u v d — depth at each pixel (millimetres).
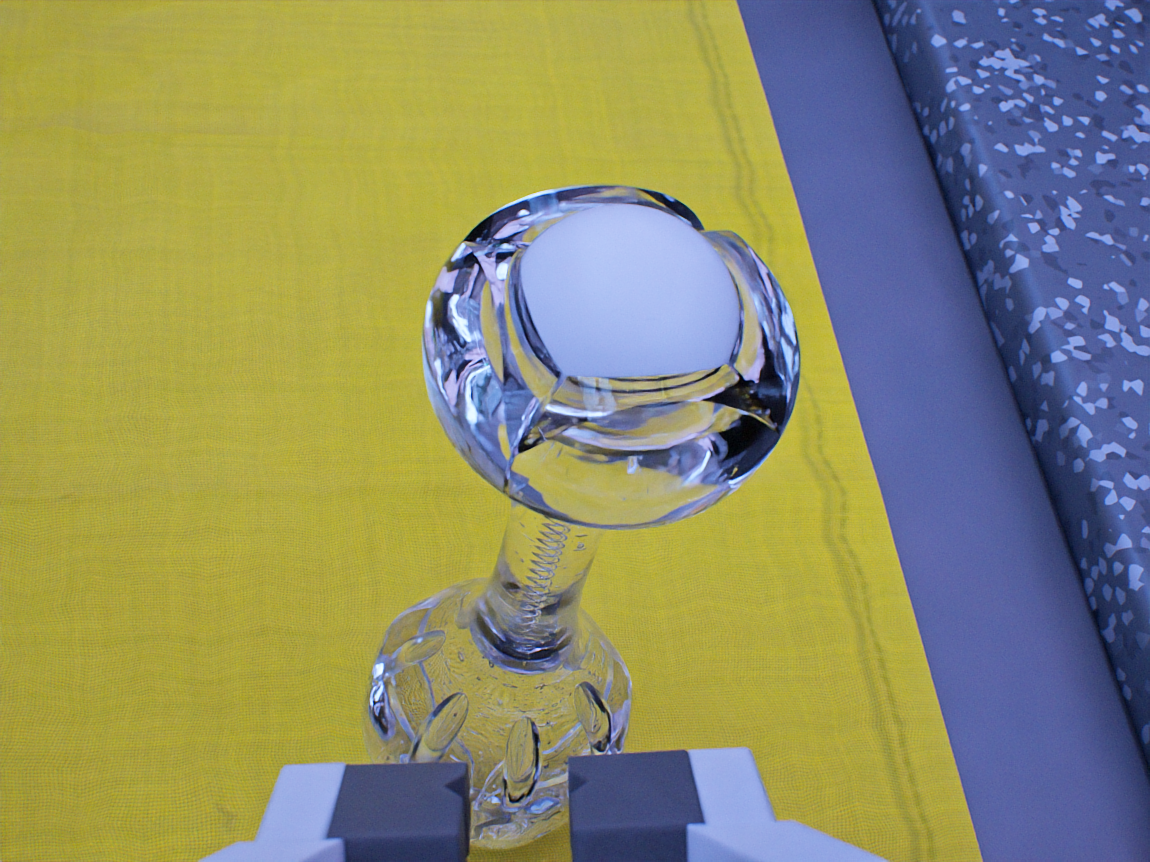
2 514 238
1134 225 300
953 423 281
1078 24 332
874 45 336
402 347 269
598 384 141
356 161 291
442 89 305
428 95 304
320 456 254
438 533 249
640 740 235
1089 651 258
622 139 306
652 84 316
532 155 300
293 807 124
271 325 267
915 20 329
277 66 302
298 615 237
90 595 233
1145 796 245
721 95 318
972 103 312
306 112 296
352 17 313
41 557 236
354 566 244
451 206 289
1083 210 300
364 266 278
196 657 231
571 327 141
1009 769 244
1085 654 258
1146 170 309
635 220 145
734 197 302
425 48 311
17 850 211
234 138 289
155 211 277
